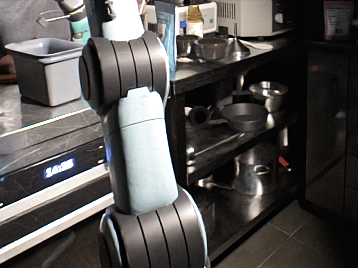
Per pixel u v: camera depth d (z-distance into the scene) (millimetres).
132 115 517
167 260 478
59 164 904
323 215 1801
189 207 521
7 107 954
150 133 523
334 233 1703
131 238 472
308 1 1891
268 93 1819
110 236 482
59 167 904
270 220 1793
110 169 540
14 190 835
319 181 1715
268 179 1677
